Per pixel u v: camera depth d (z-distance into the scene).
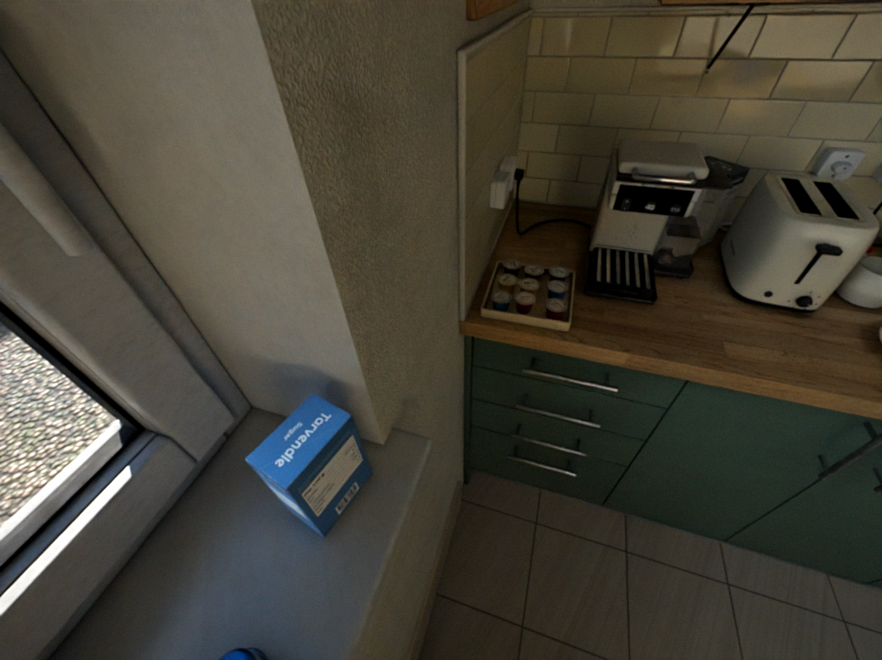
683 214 0.682
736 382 0.677
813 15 0.748
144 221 0.325
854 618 1.126
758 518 1.013
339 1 0.244
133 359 0.340
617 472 1.065
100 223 0.315
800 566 1.221
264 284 0.333
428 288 0.545
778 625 1.118
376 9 0.286
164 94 0.233
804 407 0.717
